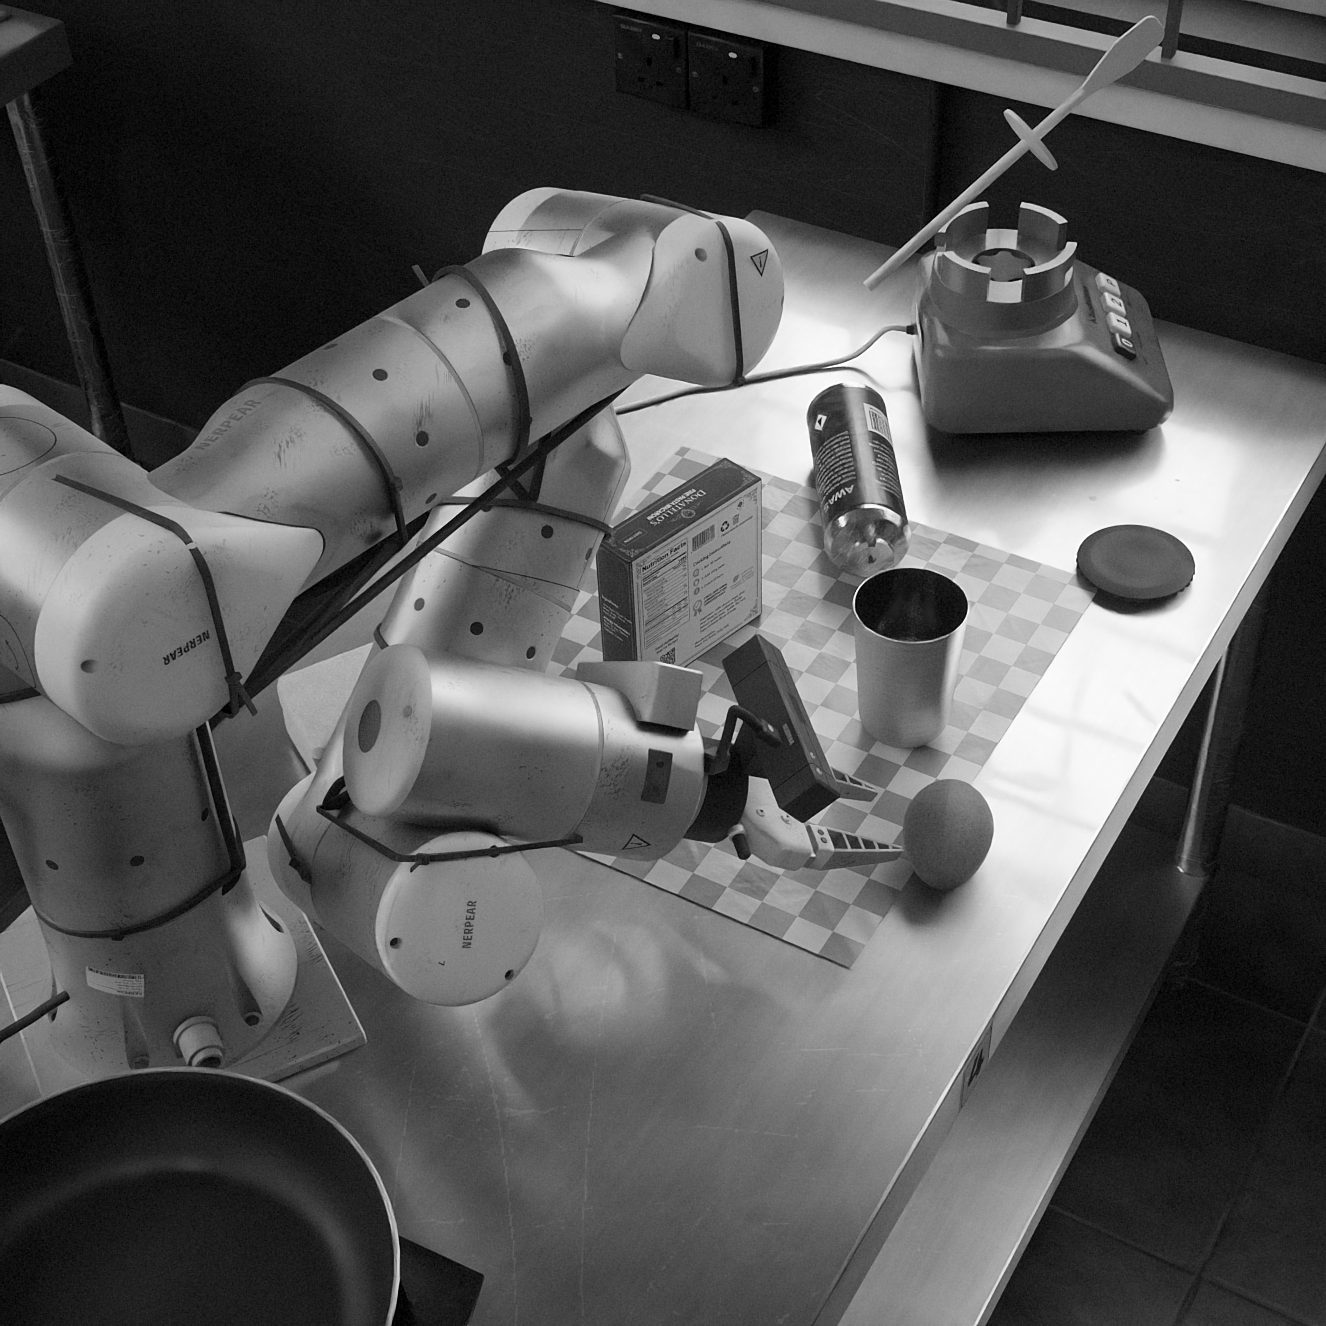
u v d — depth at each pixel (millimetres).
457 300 1127
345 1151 1060
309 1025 1295
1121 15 1872
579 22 2179
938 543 1634
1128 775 1447
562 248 1244
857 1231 1191
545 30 2209
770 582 1606
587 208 1254
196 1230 1072
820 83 2071
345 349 1097
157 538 977
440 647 1243
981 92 1984
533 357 1131
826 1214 1200
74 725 1101
